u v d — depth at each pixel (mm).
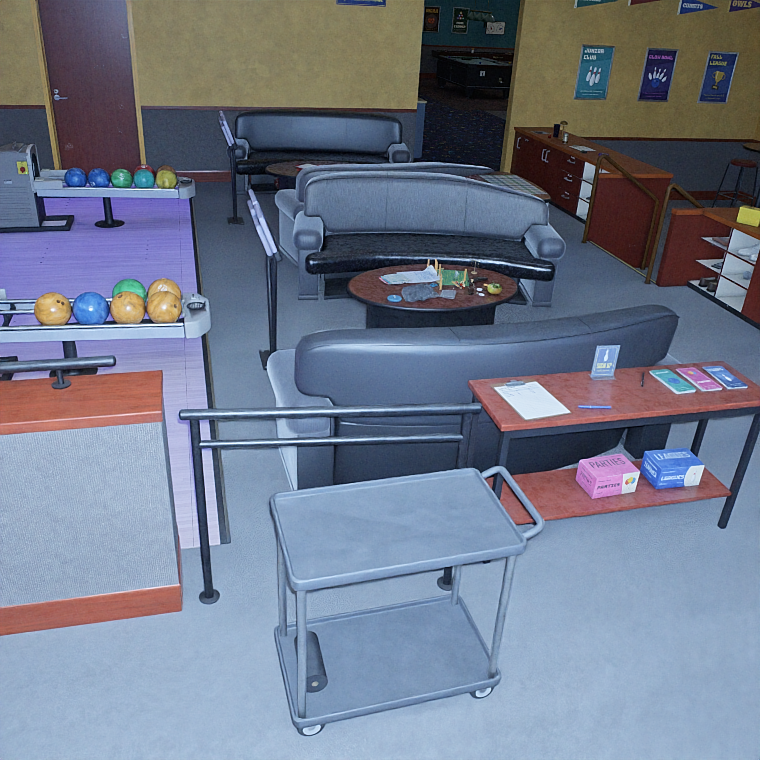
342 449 3615
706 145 10944
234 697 2670
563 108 10131
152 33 8482
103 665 2763
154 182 7416
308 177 6355
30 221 7252
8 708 2576
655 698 2754
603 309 6213
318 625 2815
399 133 9124
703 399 3271
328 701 2516
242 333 5433
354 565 2226
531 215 6220
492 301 4808
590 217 7755
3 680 2677
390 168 6454
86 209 8065
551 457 3937
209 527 3489
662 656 2935
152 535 2817
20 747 2447
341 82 9257
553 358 3459
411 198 6224
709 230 6622
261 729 2560
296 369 3456
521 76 9778
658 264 8422
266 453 4069
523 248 6146
